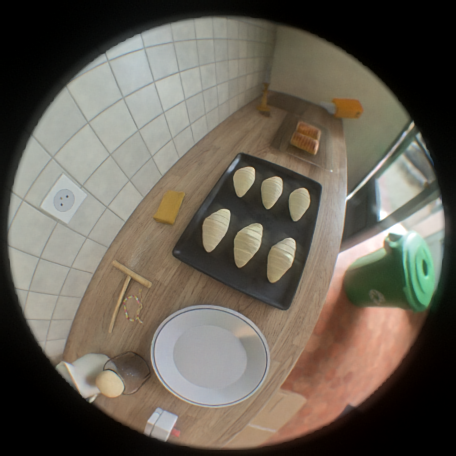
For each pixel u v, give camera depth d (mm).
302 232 377
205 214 405
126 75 167
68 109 117
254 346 265
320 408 633
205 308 294
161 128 357
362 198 1027
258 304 316
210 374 247
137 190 403
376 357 755
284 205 409
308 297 314
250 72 524
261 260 353
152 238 385
